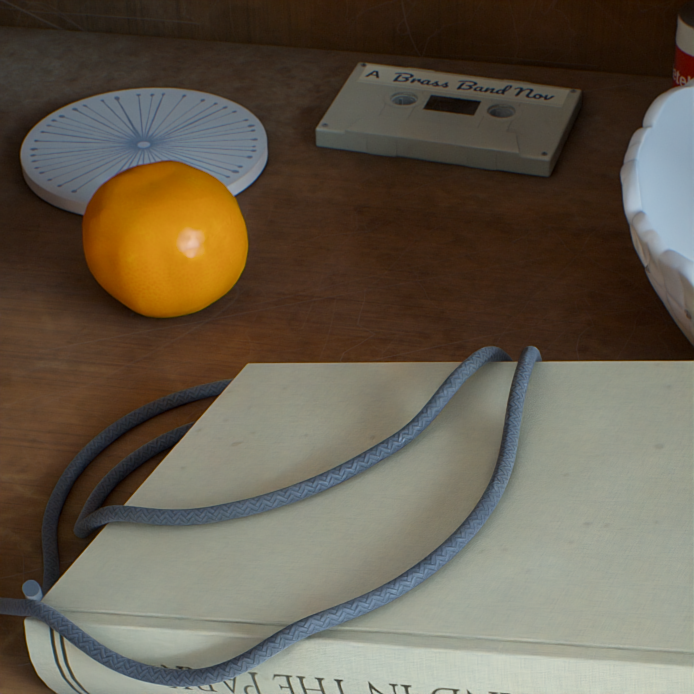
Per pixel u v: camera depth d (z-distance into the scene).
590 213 0.784
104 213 0.699
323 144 0.822
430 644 0.509
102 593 0.569
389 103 0.833
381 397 0.618
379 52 0.886
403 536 0.551
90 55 0.888
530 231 0.774
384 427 0.603
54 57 0.887
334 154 0.820
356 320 0.729
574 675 0.488
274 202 0.792
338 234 0.773
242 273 0.753
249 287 0.746
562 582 0.514
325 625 0.521
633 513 0.531
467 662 0.502
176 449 0.626
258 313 0.733
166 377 0.704
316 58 0.883
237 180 0.791
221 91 0.861
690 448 0.549
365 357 0.712
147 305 0.710
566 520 0.537
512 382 0.588
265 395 0.640
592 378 0.594
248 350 0.716
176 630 0.544
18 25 0.909
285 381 0.644
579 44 0.865
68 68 0.879
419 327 0.726
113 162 0.802
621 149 0.821
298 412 0.625
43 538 0.632
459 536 0.535
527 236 0.772
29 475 0.663
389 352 0.714
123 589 0.568
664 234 0.687
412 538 0.549
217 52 0.889
